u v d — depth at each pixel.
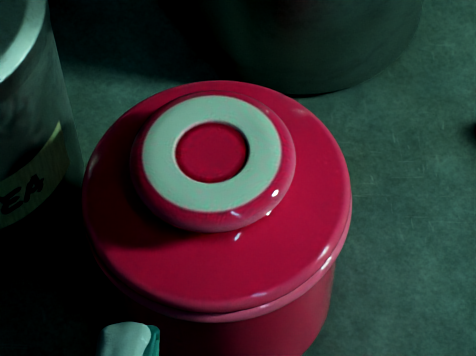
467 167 0.582
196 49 0.631
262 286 0.462
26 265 0.580
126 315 0.516
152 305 0.473
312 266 0.465
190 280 0.465
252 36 0.579
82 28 0.645
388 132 0.596
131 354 0.277
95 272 0.575
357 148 0.593
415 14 0.600
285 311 0.484
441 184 0.579
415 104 0.602
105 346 0.281
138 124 0.501
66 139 0.550
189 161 0.465
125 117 0.505
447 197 0.576
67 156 0.554
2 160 0.512
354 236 0.571
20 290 0.574
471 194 0.575
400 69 0.613
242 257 0.466
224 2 0.572
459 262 0.559
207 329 0.483
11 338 0.563
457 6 0.628
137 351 0.278
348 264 0.564
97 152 0.499
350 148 0.594
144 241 0.474
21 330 0.565
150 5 0.647
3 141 0.503
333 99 0.608
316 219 0.472
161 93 0.509
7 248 0.562
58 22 0.648
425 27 0.623
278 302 0.468
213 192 0.457
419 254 0.563
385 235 0.569
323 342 0.547
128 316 0.514
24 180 0.530
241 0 0.563
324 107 0.606
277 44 0.577
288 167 0.462
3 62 0.476
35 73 0.496
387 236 0.569
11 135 0.504
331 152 0.487
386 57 0.601
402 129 0.596
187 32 0.637
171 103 0.480
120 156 0.494
